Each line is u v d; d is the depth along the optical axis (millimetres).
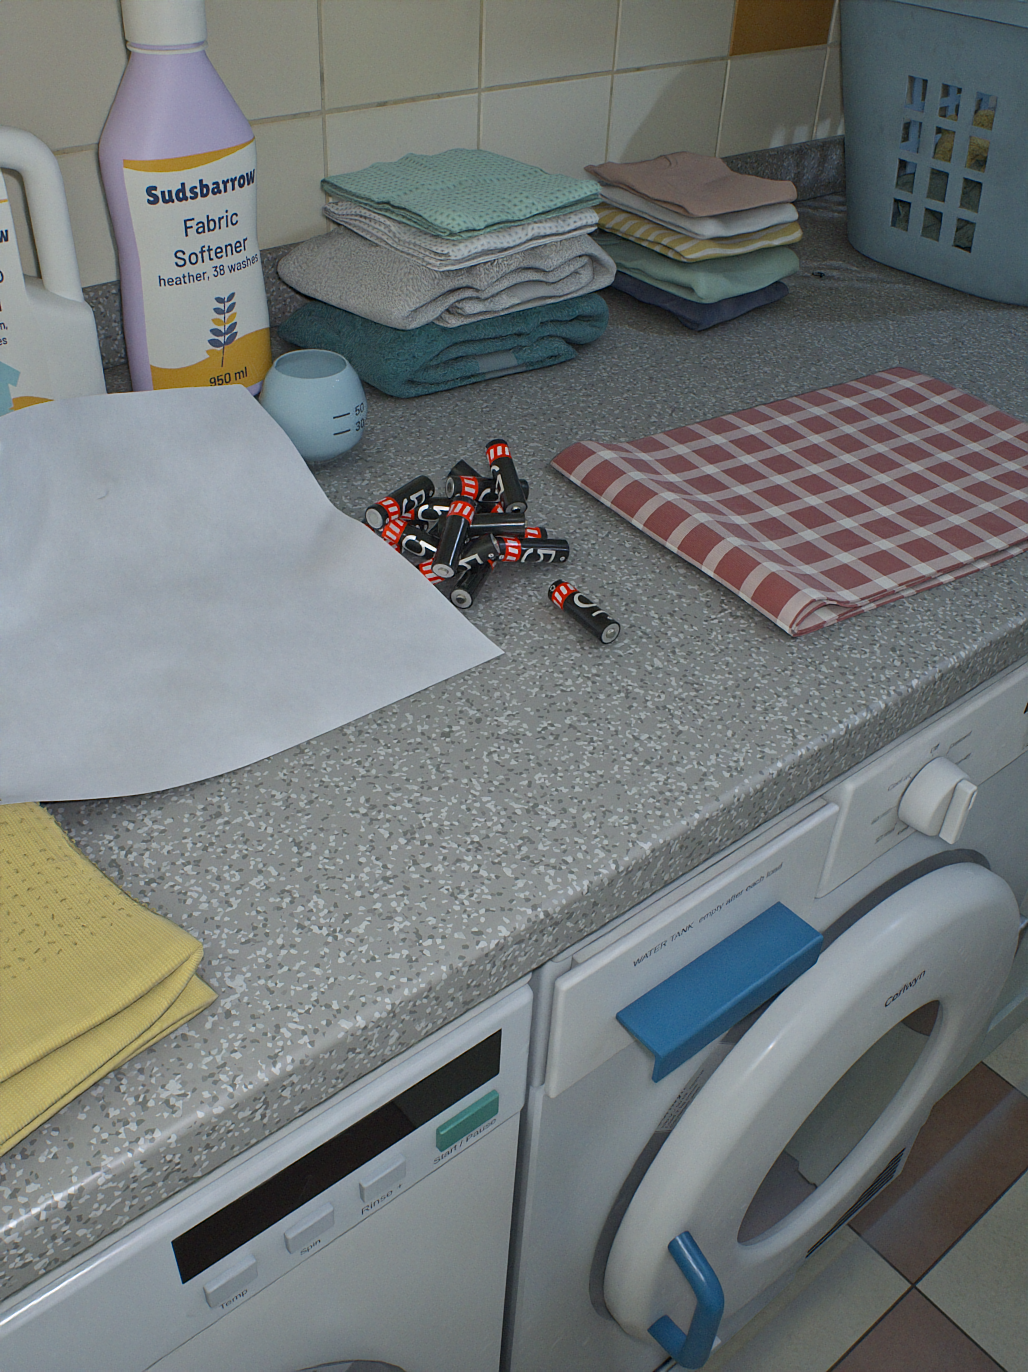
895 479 819
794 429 871
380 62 950
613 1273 839
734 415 888
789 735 612
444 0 958
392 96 972
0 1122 407
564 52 1056
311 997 474
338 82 936
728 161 1231
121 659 636
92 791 544
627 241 1094
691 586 715
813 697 637
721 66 1181
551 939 530
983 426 888
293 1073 454
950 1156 1430
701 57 1159
